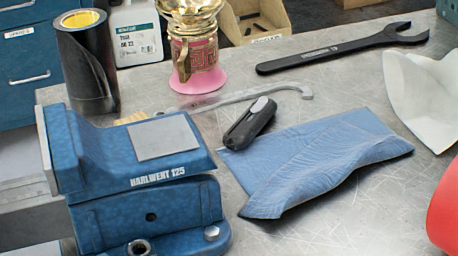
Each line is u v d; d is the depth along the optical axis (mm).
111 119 965
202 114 961
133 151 703
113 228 702
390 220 753
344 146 868
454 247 629
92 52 922
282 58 1070
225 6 2678
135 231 714
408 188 797
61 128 682
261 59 1087
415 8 2900
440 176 812
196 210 725
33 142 2533
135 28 2512
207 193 714
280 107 964
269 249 728
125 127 742
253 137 879
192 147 698
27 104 2394
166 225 723
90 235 697
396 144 846
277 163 854
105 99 965
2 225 679
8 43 2250
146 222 712
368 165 840
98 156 677
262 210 767
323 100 973
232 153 877
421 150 859
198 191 712
